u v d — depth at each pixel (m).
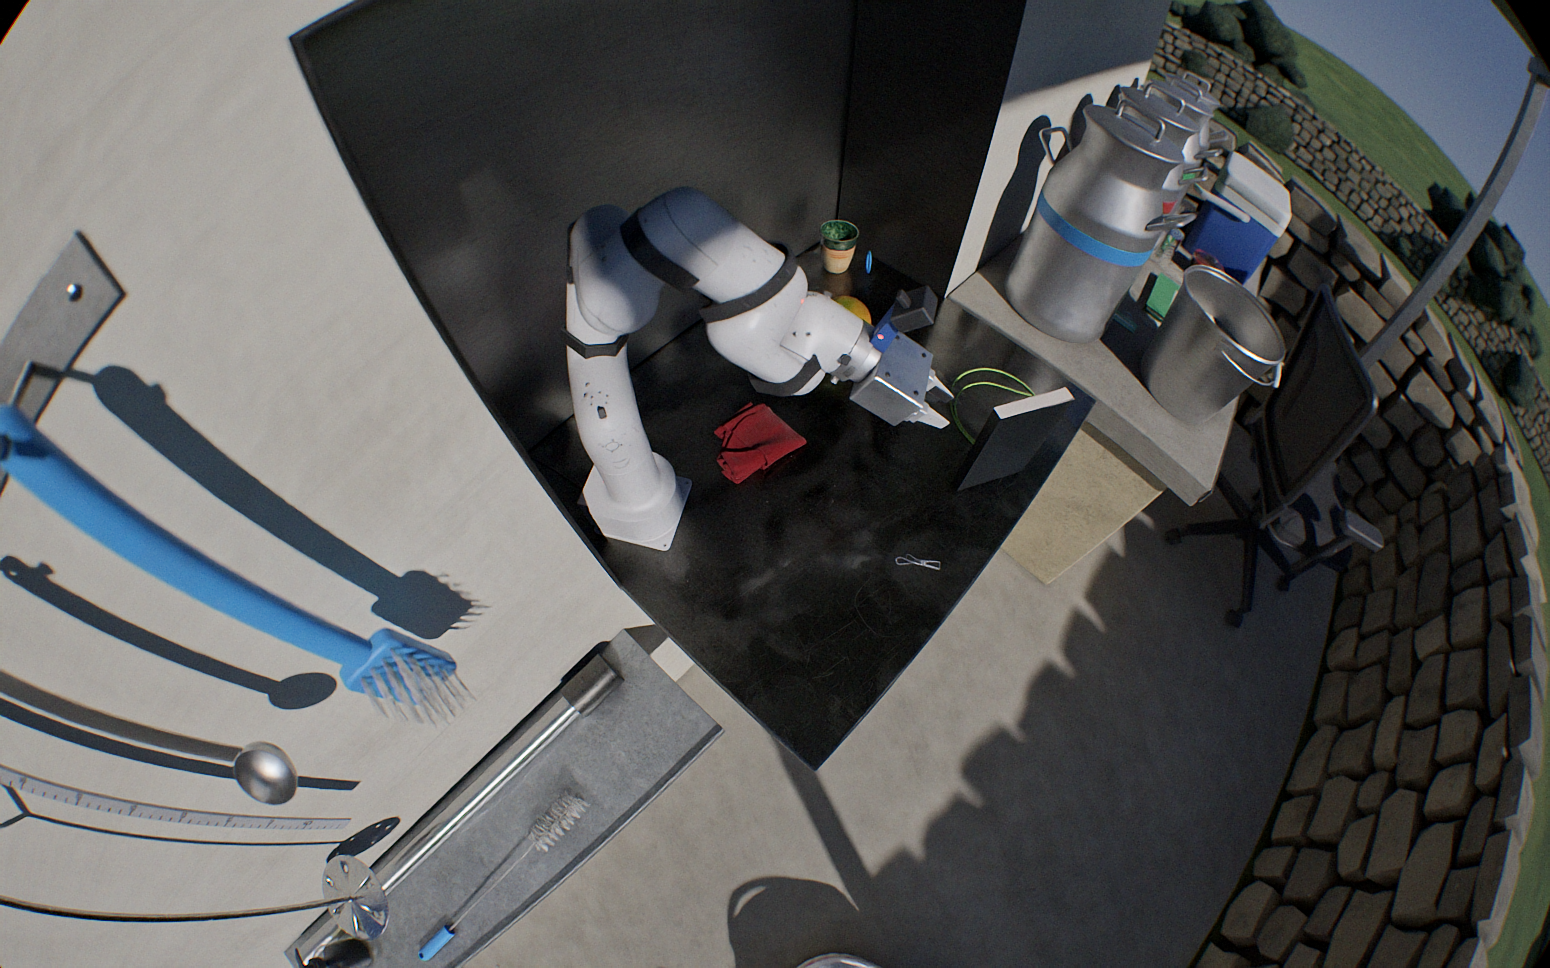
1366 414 0.730
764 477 0.891
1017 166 0.923
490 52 0.403
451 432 0.388
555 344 0.805
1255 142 4.474
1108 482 1.141
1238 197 1.009
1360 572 1.416
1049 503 1.351
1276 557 1.486
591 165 0.623
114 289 0.111
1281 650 1.444
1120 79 1.056
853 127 0.918
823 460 0.906
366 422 0.315
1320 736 1.178
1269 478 1.271
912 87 0.763
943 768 1.363
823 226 1.060
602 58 0.507
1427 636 0.840
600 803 0.792
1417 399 1.063
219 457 0.224
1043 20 0.577
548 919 1.150
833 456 0.909
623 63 0.533
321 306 0.238
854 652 0.761
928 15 0.625
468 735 0.718
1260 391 1.760
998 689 1.461
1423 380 0.998
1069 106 0.910
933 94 0.748
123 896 0.178
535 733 0.796
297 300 0.222
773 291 0.501
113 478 0.155
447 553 0.467
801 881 1.228
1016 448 0.801
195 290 0.161
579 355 0.648
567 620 0.750
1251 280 1.256
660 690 0.884
